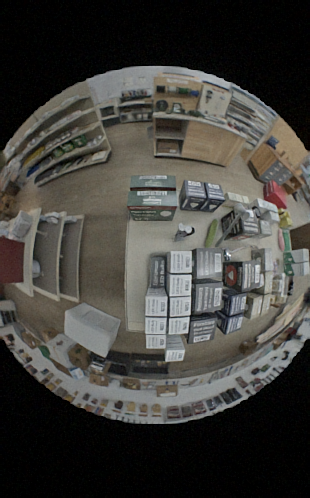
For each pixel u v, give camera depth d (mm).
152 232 560
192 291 415
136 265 533
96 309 1254
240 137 835
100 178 1623
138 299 504
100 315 1165
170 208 432
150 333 268
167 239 553
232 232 468
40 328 1112
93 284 1327
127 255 541
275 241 544
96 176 1638
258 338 1058
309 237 488
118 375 822
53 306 1241
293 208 1573
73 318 851
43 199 1621
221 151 1256
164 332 269
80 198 1562
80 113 559
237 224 425
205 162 1673
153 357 1055
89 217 1492
